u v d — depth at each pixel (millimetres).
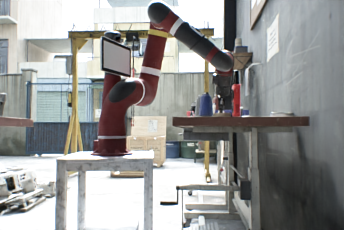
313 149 1402
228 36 4174
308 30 1466
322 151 1303
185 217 2442
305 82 1503
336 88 1172
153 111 9328
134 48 5273
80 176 1832
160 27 1730
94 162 1449
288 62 1781
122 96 1580
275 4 2084
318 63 1344
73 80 5382
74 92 5372
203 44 1582
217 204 2704
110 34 1648
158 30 1768
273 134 2126
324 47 1282
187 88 9280
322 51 1302
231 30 4174
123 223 1716
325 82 1271
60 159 1429
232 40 4168
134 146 6607
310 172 1441
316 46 1367
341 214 1134
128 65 1762
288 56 1782
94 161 1435
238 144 3917
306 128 1490
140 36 5359
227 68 1615
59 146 9401
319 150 1334
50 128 9453
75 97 5367
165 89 9328
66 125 9427
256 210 1420
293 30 1693
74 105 5363
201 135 2193
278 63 1998
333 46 1198
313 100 1401
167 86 9328
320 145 1323
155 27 1757
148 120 7110
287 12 1806
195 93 9256
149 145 6584
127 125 9350
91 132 9347
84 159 1434
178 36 1599
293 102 1688
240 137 3732
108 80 1639
